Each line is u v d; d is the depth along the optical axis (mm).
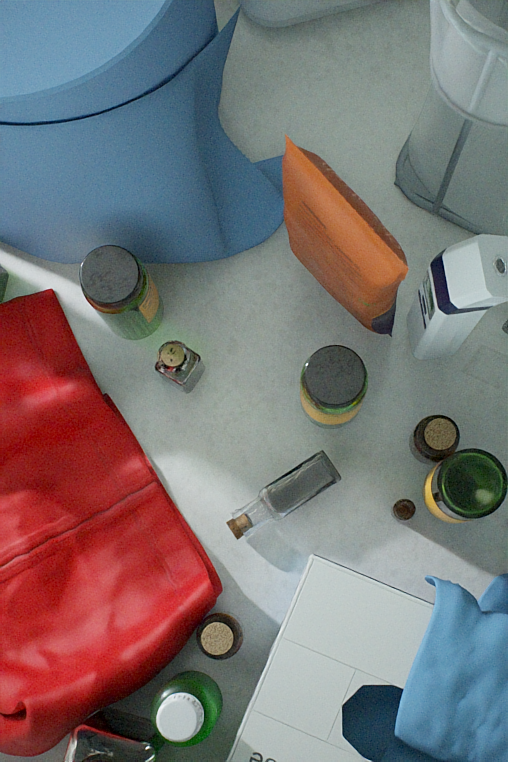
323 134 777
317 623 678
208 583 716
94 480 754
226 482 754
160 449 757
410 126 776
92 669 703
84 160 639
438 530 747
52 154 629
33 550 742
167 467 756
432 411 755
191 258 742
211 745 736
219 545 749
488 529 746
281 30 786
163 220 700
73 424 748
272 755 670
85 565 747
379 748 700
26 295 769
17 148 621
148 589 738
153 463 756
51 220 693
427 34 783
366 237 582
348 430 755
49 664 725
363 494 750
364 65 782
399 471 751
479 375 757
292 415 757
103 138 631
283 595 745
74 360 762
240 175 765
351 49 783
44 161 633
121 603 738
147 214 692
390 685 706
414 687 668
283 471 753
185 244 725
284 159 592
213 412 759
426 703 665
